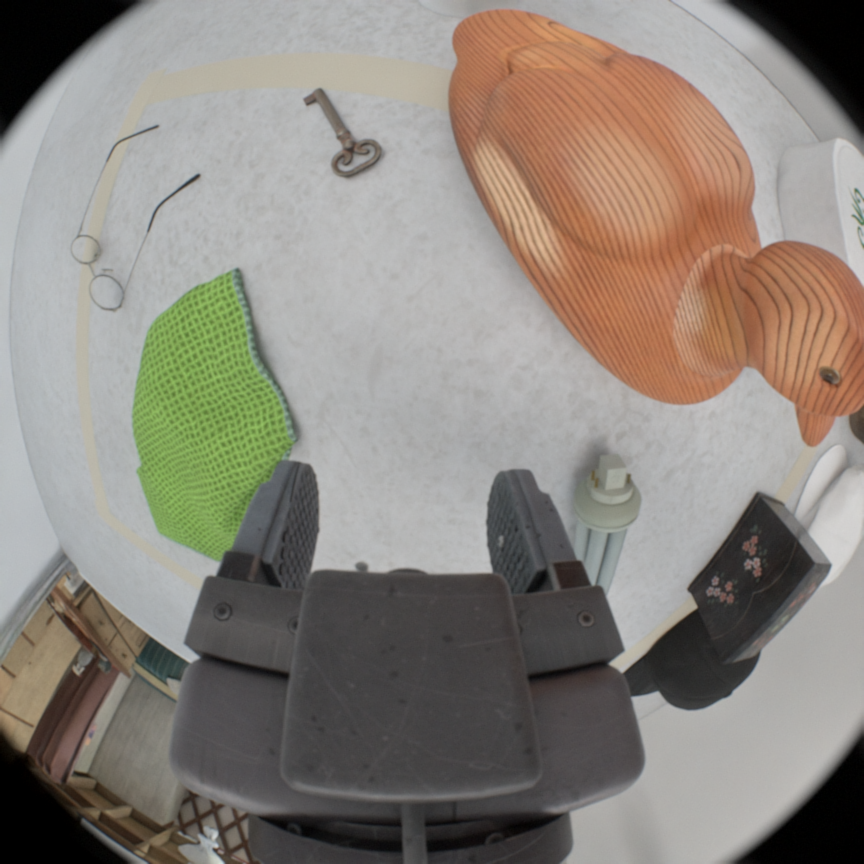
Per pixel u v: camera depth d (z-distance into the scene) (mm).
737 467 214
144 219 166
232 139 143
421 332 199
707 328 100
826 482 188
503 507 118
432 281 185
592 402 207
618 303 120
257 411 224
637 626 309
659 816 225
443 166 154
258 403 223
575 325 142
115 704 1350
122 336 212
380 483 247
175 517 260
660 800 263
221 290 184
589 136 76
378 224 173
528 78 75
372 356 208
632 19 64
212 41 85
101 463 285
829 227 70
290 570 91
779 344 60
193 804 1199
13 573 260
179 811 1007
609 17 70
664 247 94
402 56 116
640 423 209
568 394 206
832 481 185
